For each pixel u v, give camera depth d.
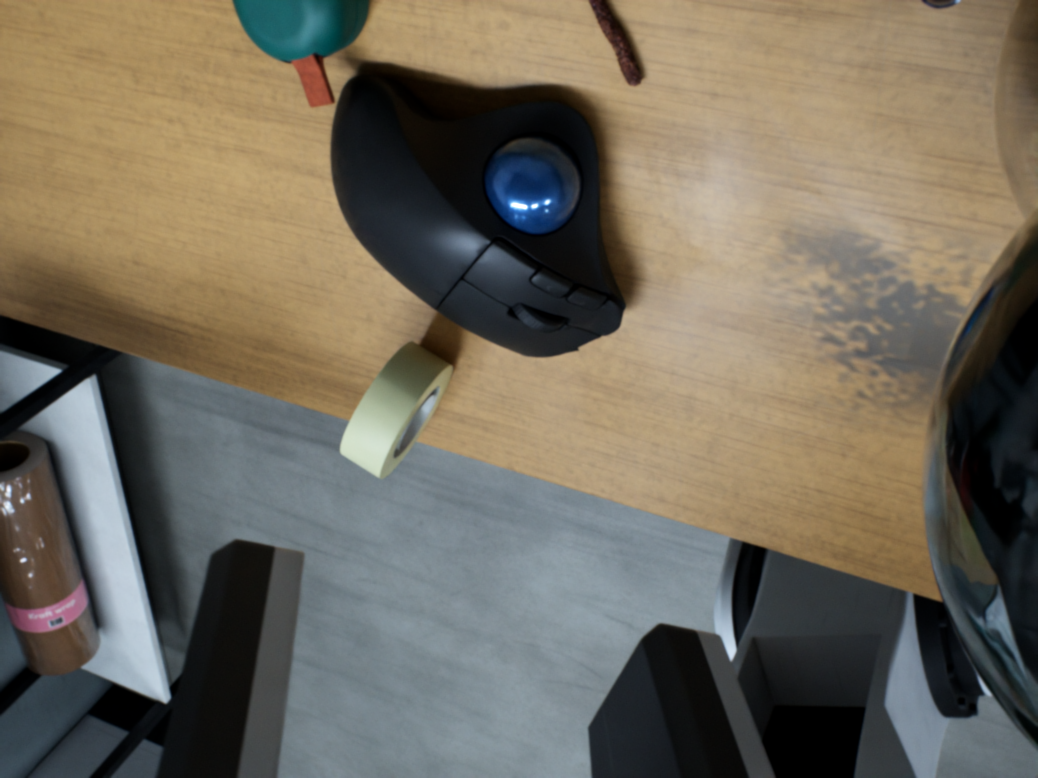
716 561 1.637
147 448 2.072
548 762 2.096
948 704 0.694
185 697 0.088
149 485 2.137
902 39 0.308
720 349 0.389
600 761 0.119
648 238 0.376
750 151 0.344
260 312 0.474
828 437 0.390
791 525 0.419
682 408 0.410
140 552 2.284
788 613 0.704
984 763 1.638
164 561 2.265
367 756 2.359
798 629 0.683
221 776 0.081
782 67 0.326
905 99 0.317
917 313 0.350
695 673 0.111
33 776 2.439
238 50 0.403
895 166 0.328
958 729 1.623
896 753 0.565
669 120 0.350
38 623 2.013
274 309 0.470
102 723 2.564
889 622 0.657
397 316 0.443
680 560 1.666
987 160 0.317
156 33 0.415
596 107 0.358
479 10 0.356
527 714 2.040
